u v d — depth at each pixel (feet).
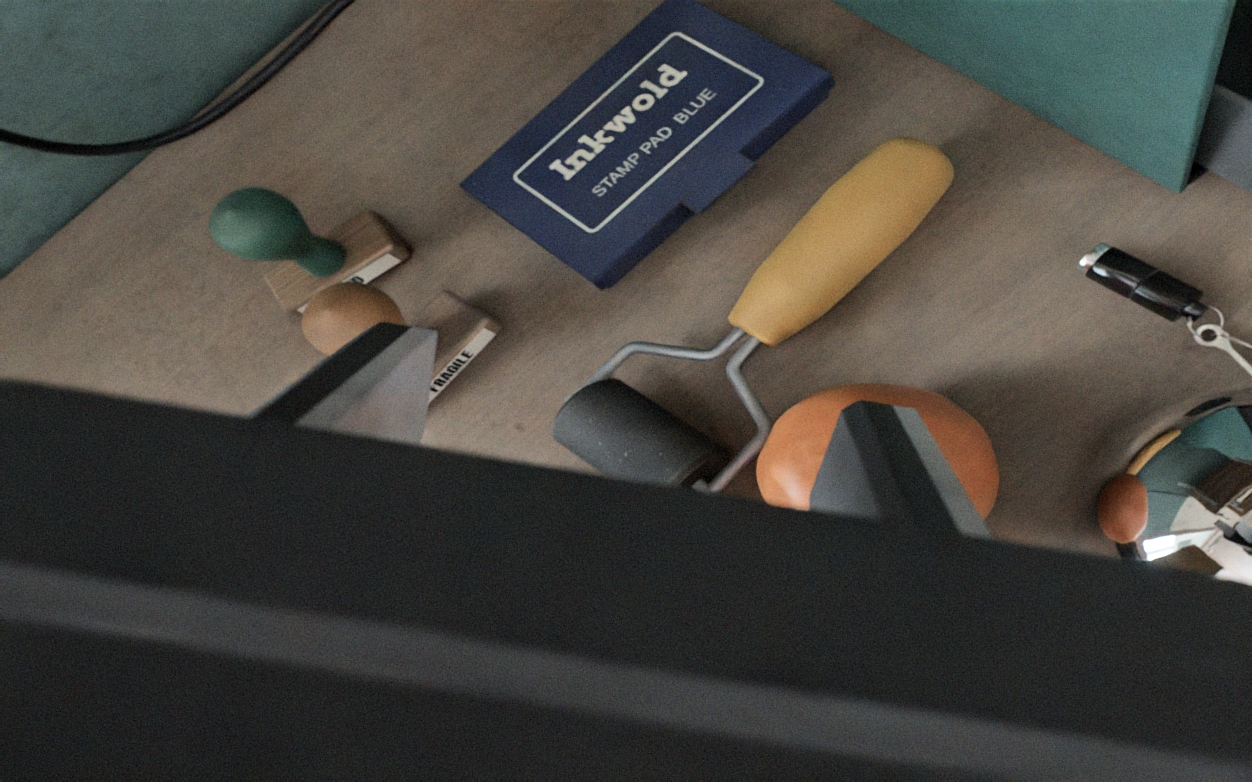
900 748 0.185
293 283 1.361
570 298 1.277
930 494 0.355
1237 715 0.200
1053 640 0.215
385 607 0.192
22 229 1.621
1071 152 1.126
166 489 0.217
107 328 1.520
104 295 1.543
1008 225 1.124
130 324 1.507
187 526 0.206
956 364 1.096
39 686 0.171
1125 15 0.837
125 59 1.502
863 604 0.216
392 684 0.184
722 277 1.217
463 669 0.185
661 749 0.179
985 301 1.106
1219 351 1.015
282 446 0.241
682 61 1.263
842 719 0.186
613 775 0.172
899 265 1.151
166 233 1.541
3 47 1.390
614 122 1.268
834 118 1.234
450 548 0.213
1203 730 0.195
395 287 1.370
